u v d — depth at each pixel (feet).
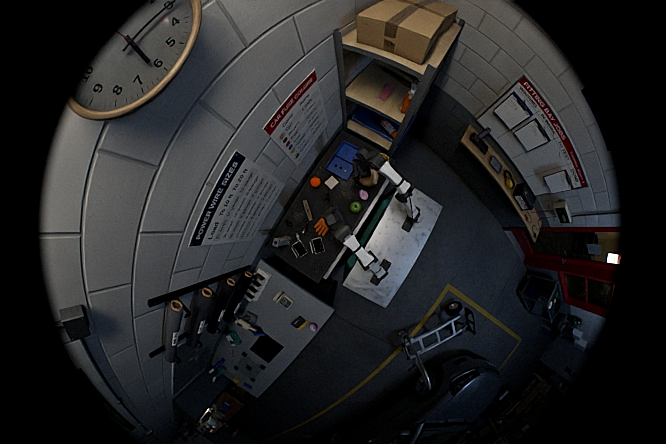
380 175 4.203
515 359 5.979
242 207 2.656
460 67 2.622
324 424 7.526
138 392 0.950
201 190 1.676
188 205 1.592
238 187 2.280
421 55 1.385
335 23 1.367
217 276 2.982
